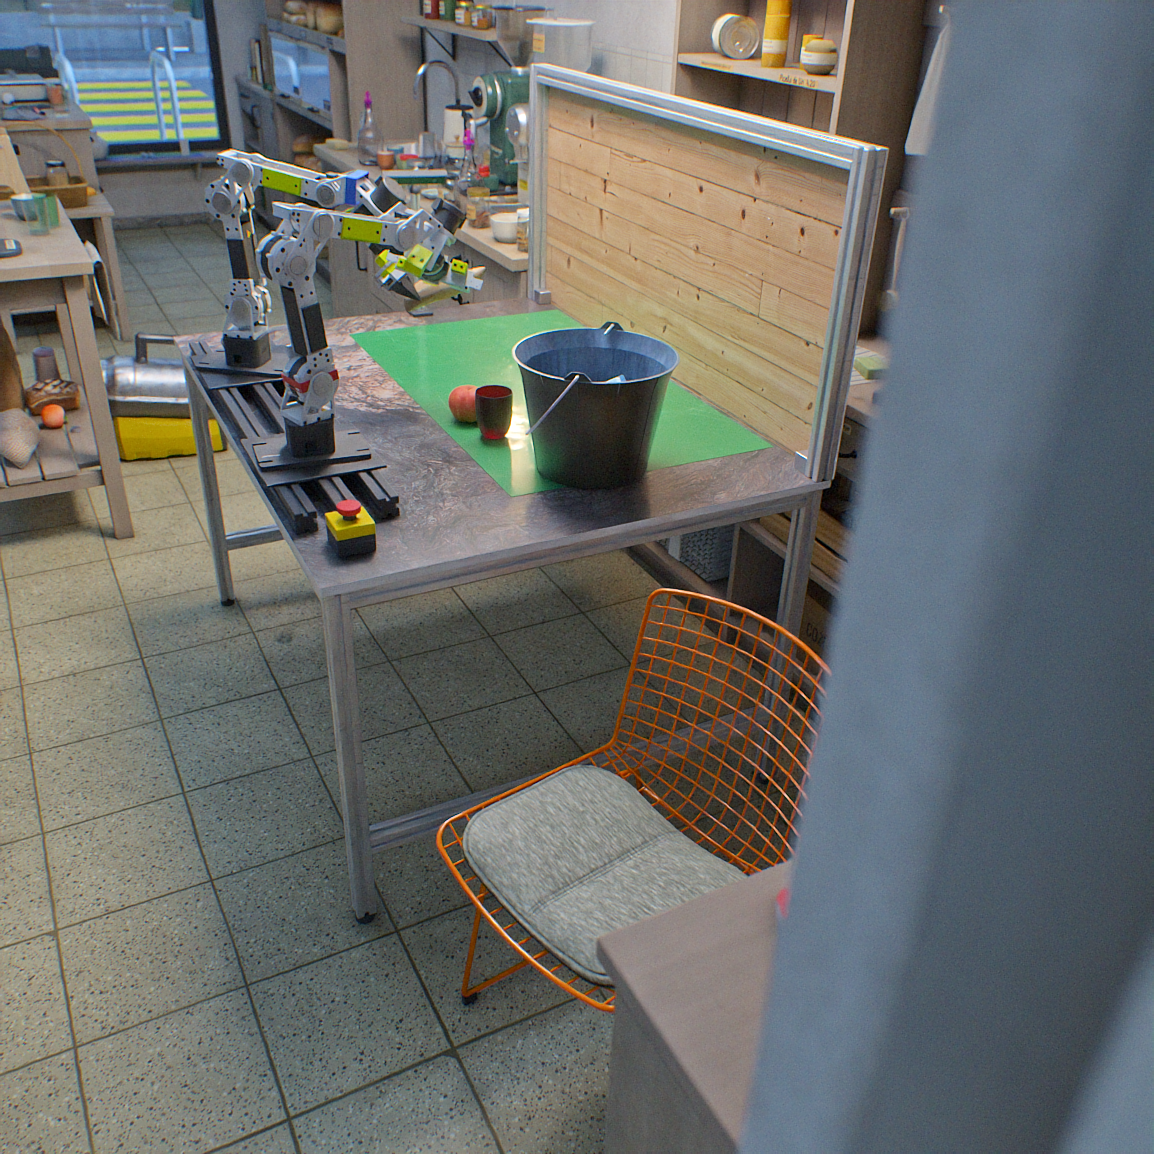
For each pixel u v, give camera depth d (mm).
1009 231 263
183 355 2721
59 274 3049
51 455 3449
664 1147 1039
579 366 2255
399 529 1960
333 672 1878
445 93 5005
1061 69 242
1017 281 264
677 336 2616
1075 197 246
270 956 2123
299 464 2059
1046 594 232
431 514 2015
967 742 263
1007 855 259
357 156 4604
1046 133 249
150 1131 1808
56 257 3083
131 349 5086
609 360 2251
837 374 2080
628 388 1990
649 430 2103
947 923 284
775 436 2347
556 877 1689
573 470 2104
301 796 2516
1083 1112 255
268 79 6385
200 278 6136
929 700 324
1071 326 254
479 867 1705
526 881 1676
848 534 2553
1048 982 256
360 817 2063
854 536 339
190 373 2750
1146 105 190
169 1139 1797
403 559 1867
